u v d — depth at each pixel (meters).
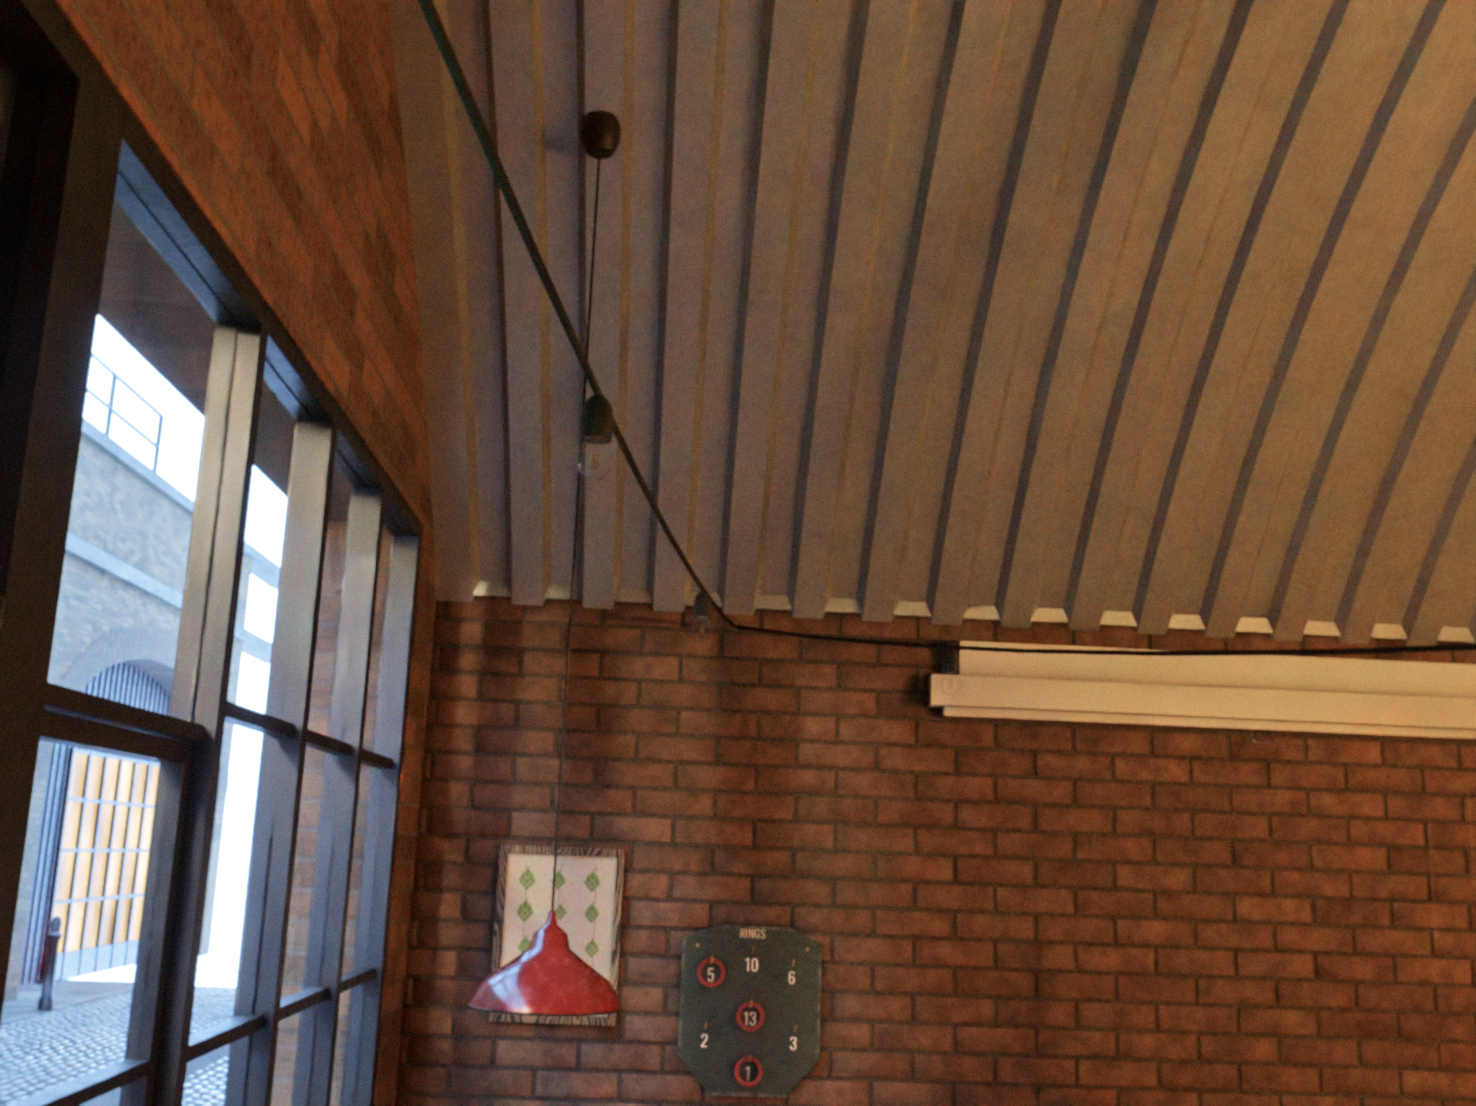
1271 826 4.051
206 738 2.102
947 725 4.057
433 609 4.012
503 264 3.478
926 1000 3.901
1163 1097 3.883
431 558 3.935
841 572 4.062
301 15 2.360
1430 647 2.343
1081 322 3.586
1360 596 4.089
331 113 2.591
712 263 3.512
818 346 3.646
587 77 3.140
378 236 3.043
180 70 1.812
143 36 1.685
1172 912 3.985
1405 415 3.803
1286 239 3.430
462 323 3.591
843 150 3.285
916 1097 3.848
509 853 3.910
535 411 3.739
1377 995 3.969
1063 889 3.983
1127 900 3.985
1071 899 3.977
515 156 3.282
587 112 3.201
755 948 3.887
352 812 3.090
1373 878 4.034
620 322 3.584
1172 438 3.840
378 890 3.554
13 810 1.451
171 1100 1.999
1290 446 3.820
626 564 4.038
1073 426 3.783
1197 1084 3.895
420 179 3.323
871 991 3.903
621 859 3.914
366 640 3.166
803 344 3.661
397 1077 3.789
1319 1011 3.952
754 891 3.935
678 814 3.966
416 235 3.423
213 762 2.099
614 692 4.025
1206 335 3.648
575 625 4.062
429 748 3.966
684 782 3.985
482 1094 3.792
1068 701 4.003
